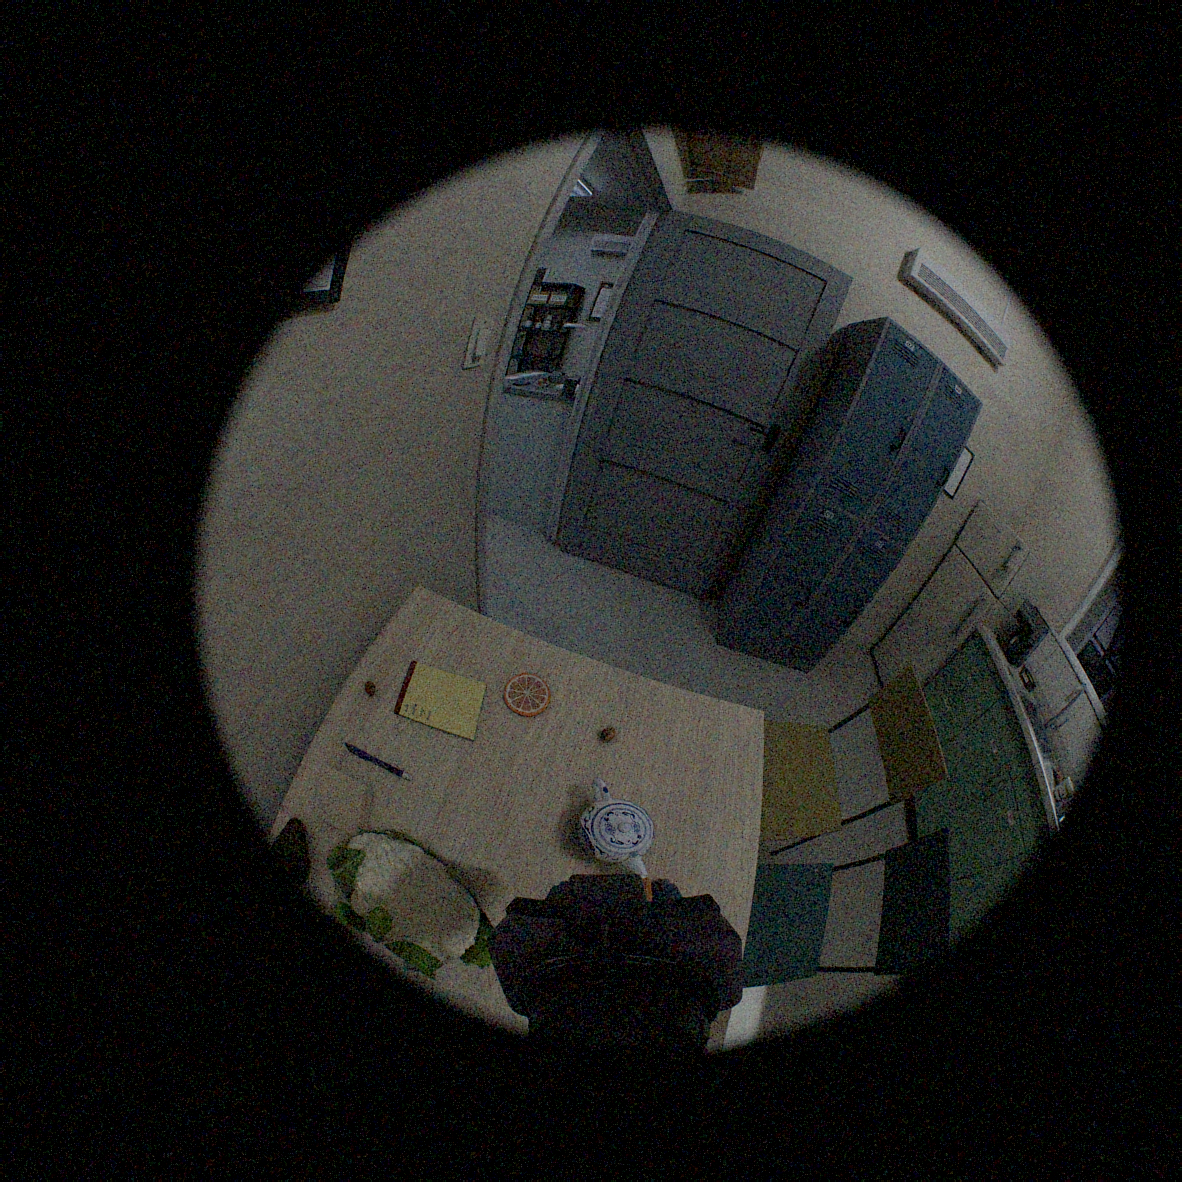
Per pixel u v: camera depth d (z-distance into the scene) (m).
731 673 1.684
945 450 0.922
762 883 0.553
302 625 0.276
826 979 0.446
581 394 1.427
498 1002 0.106
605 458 1.587
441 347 0.371
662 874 0.348
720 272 0.923
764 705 1.587
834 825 0.709
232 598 0.126
